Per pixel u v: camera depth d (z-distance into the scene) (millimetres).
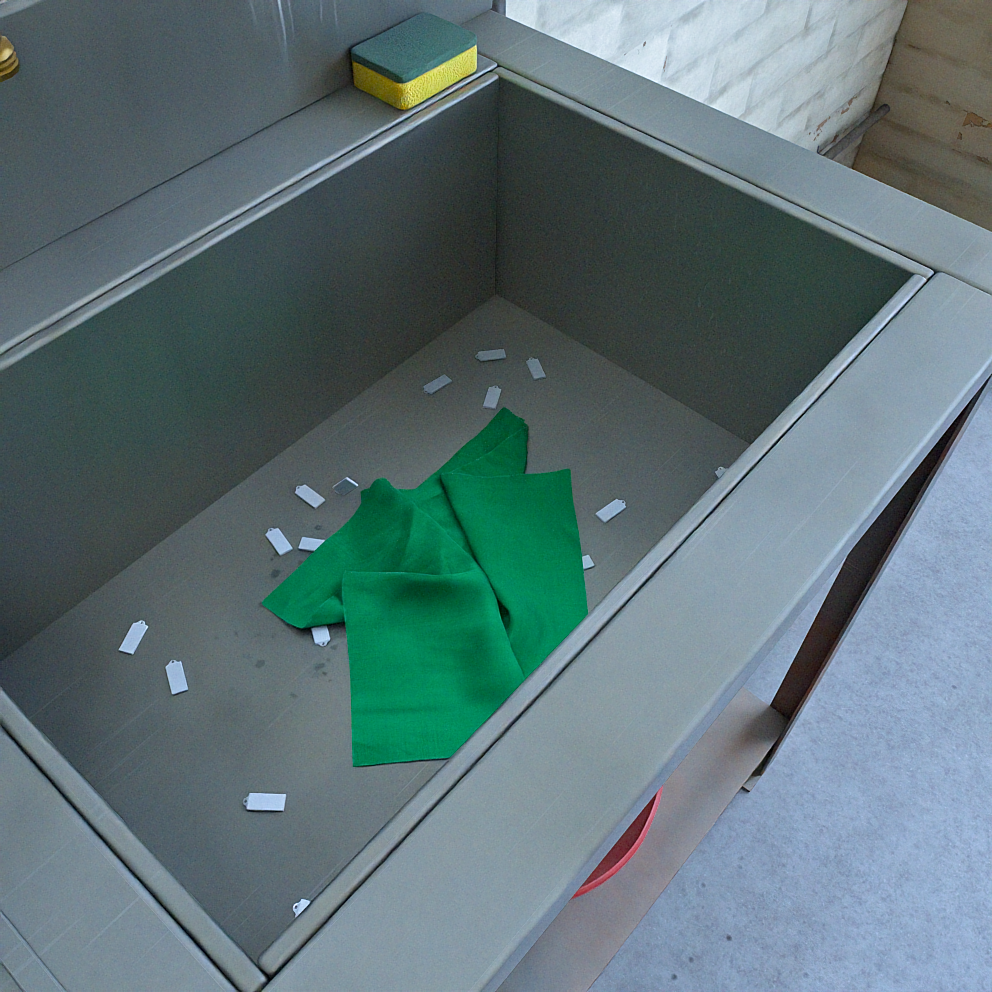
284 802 713
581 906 1165
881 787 1386
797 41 1667
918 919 1277
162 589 825
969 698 1473
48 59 633
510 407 960
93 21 642
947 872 1314
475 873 442
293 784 724
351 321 894
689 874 1308
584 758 476
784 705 1309
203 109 745
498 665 762
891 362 649
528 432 940
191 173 764
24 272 689
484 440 925
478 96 860
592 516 880
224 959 420
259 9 735
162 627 803
